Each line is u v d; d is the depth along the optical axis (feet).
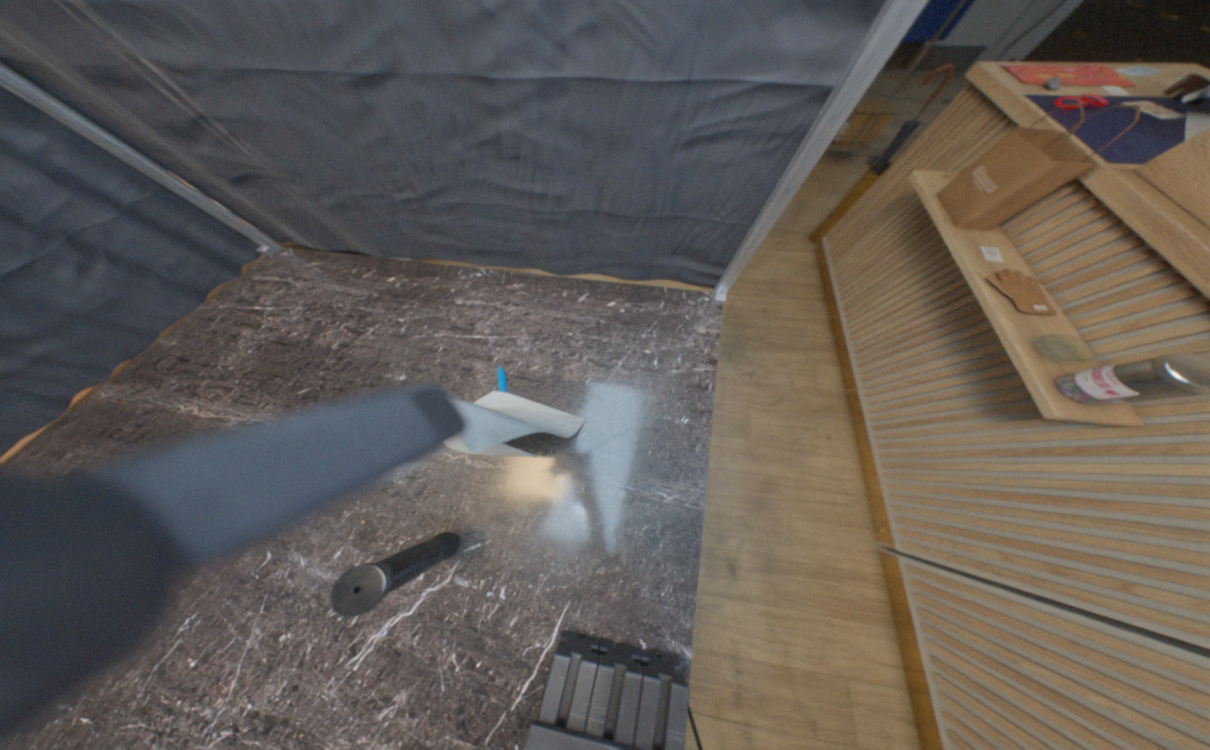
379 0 0.733
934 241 3.357
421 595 0.959
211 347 1.503
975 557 2.464
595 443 1.199
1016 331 2.138
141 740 0.811
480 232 1.491
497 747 0.788
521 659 0.875
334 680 0.862
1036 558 2.124
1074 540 1.949
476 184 1.218
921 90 9.878
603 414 1.263
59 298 1.271
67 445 1.254
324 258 1.838
